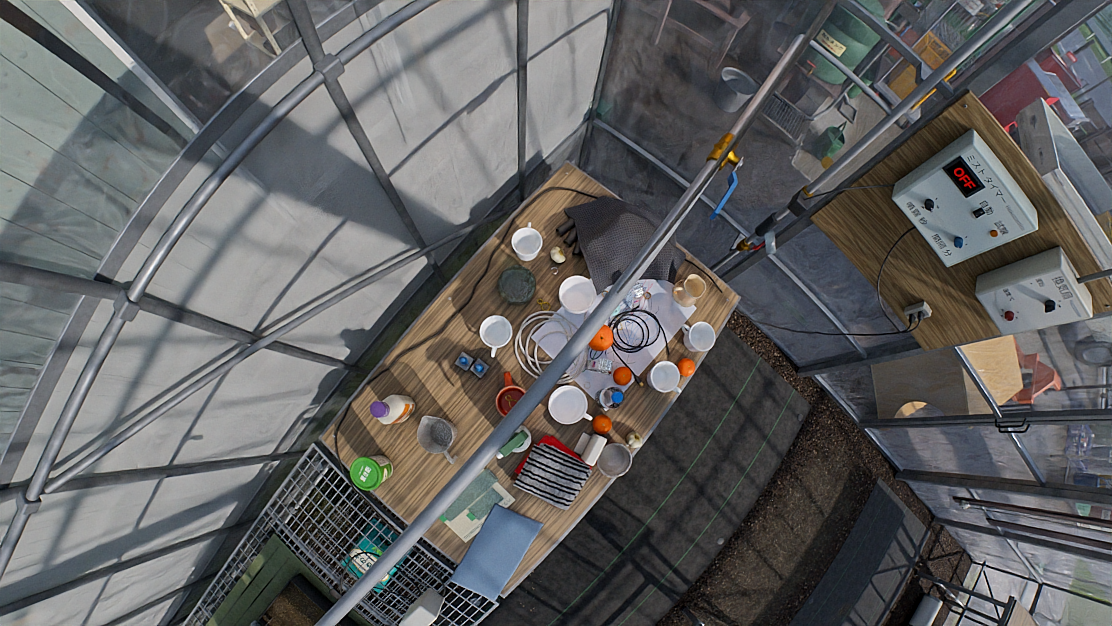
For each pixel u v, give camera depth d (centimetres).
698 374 188.3
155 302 41.7
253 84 38.0
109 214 89.7
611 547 166.8
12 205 53.7
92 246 88.2
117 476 45.7
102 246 92.6
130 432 43.3
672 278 120.2
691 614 148.5
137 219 33.3
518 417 39.5
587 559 165.1
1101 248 135.8
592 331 41.9
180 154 34.7
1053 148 149.7
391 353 112.7
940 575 151.4
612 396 94.2
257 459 100.1
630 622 155.7
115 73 64.8
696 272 121.4
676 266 120.1
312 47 39.7
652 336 116.0
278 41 226.7
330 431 106.2
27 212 59.0
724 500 172.6
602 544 167.2
